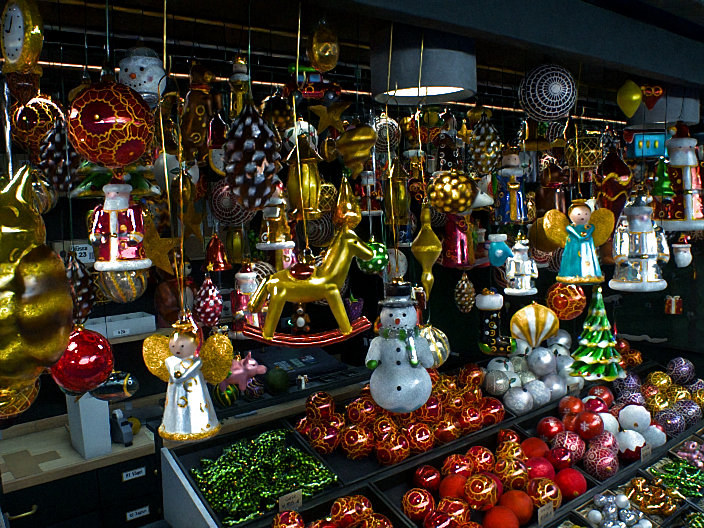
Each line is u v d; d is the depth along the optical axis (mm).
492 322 1055
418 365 572
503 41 598
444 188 836
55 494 2180
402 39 647
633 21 726
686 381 1784
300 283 511
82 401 2244
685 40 817
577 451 1387
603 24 684
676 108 1015
